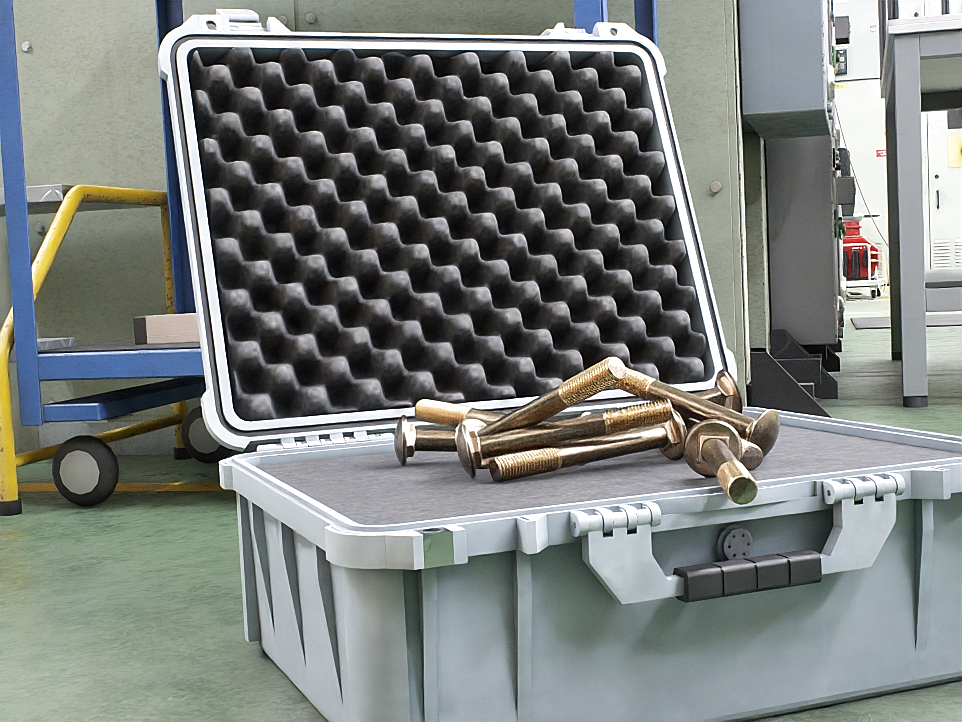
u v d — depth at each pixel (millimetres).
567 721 867
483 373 1274
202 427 2294
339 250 1277
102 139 2445
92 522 1807
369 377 1258
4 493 1890
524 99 1383
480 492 970
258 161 1283
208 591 1381
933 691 968
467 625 837
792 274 2794
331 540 818
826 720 919
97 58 2434
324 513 870
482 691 844
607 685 875
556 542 843
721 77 2160
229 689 1052
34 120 2476
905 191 2591
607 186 1413
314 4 2322
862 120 9903
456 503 931
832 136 2915
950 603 971
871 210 9938
